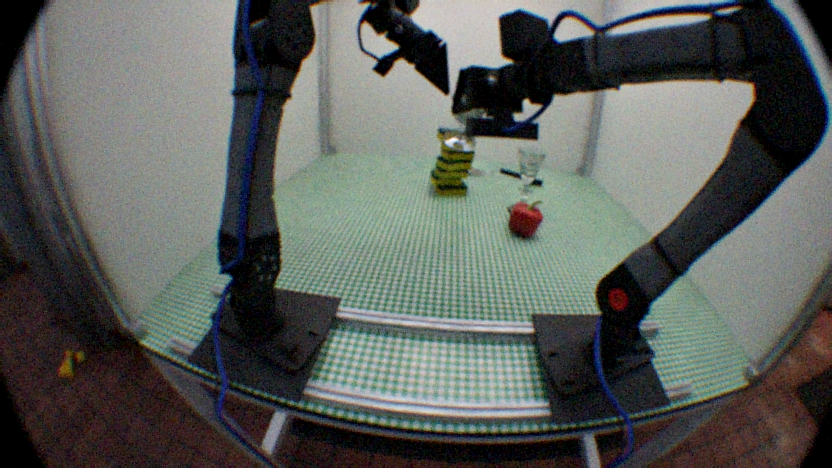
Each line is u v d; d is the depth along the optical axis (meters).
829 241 0.153
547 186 1.001
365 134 1.210
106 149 0.277
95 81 0.218
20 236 0.630
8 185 0.434
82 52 0.175
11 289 1.044
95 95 0.227
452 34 0.965
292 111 0.921
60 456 0.407
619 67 0.217
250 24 0.255
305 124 1.039
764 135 0.110
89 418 0.658
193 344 0.330
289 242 0.620
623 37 0.199
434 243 0.640
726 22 0.104
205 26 0.420
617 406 0.250
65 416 0.581
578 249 0.639
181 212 0.490
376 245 0.625
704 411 0.341
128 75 0.280
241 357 0.323
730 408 0.856
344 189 0.890
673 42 0.157
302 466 0.862
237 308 0.323
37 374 0.647
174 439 0.791
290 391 0.293
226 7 0.458
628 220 0.800
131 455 0.631
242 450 0.599
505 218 0.759
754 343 0.293
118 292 0.306
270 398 0.304
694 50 0.143
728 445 0.685
